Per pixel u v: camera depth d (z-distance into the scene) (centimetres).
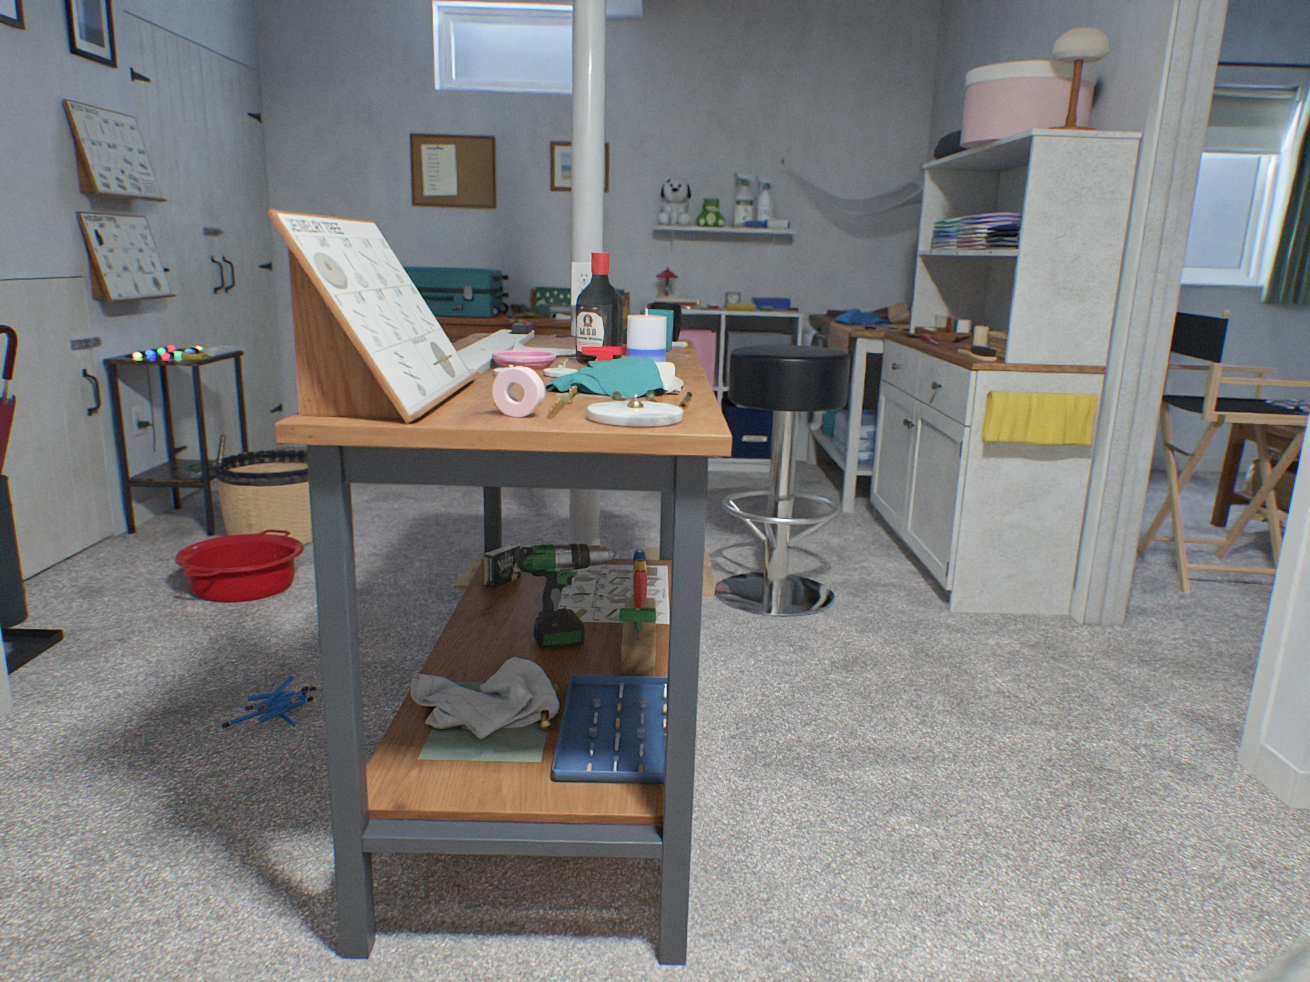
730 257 489.4
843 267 491.2
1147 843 182.4
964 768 207.4
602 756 161.6
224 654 252.8
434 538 358.5
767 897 163.7
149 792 189.0
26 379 297.5
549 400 146.6
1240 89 471.4
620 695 182.5
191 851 171.2
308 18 458.9
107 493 343.8
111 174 328.4
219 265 427.4
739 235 486.6
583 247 258.3
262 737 211.2
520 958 147.9
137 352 356.8
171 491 389.5
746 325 496.3
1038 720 230.3
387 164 476.4
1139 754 215.7
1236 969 150.3
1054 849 179.7
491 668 194.6
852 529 387.7
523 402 130.0
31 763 198.0
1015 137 274.4
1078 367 279.5
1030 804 194.4
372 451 127.3
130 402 357.0
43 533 308.0
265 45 461.9
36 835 174.4
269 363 486.2
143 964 144.3
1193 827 188.1
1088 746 218.6
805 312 496.9
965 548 294.5
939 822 187.2
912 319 383.1
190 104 396.9
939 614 297.4
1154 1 261.0
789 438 293.4
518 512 397.3
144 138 362.1
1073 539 294.0
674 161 477.2
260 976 142.6
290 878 164.8
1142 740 222.1
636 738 167.9
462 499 415.0
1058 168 265.8
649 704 180.7
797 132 474.1
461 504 406.9
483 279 443.6
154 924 152.7
